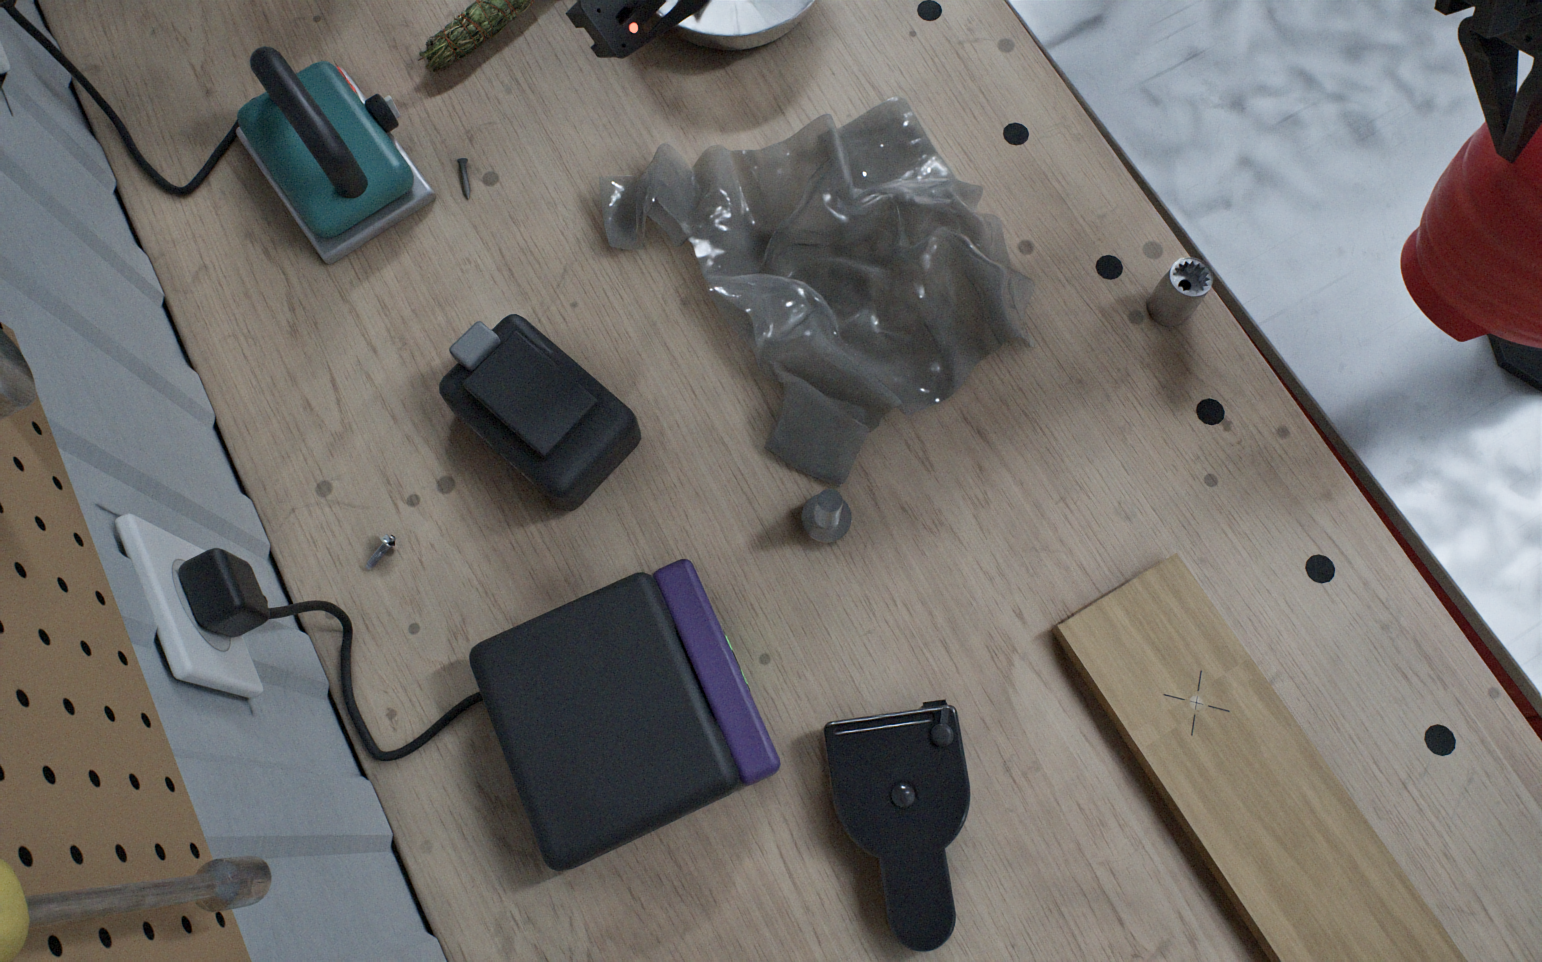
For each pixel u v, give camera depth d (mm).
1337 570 764
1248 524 774
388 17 901
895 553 771
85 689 405
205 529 685
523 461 743
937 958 697
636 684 698
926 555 770
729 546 773
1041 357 811
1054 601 760
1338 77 912
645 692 696
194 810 438
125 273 780
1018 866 712
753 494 784
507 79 883
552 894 710
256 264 839
